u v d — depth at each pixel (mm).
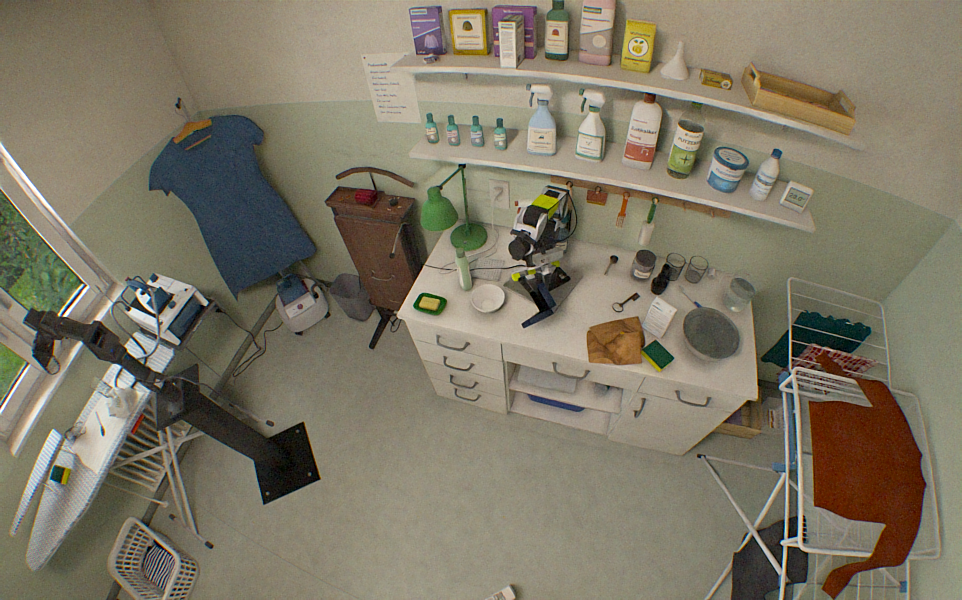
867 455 917
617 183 1167
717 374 1297
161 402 1248
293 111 1558
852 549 848
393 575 1662
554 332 1438
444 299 1527
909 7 575
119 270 1468
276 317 2633
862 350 1453
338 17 1151
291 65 1356
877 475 875
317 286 2550
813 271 1399
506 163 1235
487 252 1693
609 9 842
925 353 1038
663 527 1737
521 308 1508
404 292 2087
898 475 860
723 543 1651
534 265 1237
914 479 840
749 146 1122
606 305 1499
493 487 1918
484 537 1769
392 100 1403
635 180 1160
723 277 1559
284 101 1520
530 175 1526
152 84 1358
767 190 1056
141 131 1392
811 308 1554
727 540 1656
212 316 2135
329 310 2645
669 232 1528
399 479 1955
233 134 1507
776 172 1002
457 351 1638
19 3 621
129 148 1359
